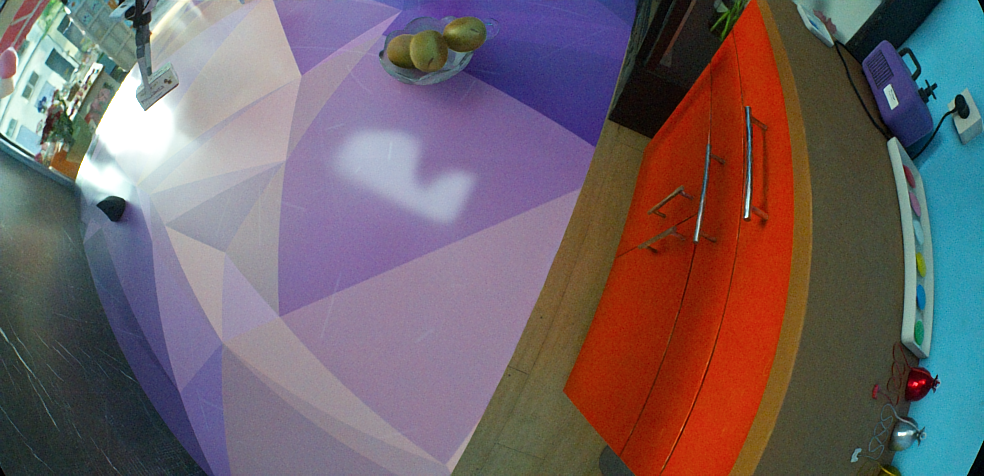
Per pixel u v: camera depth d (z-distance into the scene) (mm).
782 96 296
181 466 232
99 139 537
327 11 509
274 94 447
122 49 1189
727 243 382
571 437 919
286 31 504
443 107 411
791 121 253
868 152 216
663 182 773
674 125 811
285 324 337
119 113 549
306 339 332
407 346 327
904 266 162
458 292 342
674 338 432
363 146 401
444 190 376
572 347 1013
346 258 358
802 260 198
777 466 136
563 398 963
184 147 439
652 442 337
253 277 356
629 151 1209
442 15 473
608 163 1197
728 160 444
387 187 381
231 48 517
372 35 469
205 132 442
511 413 958
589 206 1151
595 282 1071
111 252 386
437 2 486
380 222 369
